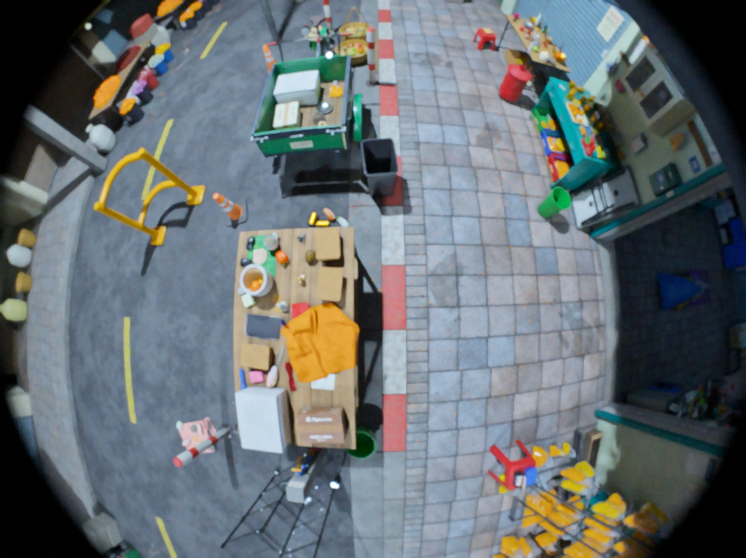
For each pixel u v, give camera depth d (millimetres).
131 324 2520
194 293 2582
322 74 2405
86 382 2364
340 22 3299
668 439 1191
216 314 2548
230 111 2973
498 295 2573
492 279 2599
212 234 2684
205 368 2456
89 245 2702
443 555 2080
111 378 2397
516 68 2448
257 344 1744
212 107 3004
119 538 1806
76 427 2174
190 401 2393
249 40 3282
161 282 2602
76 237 2654
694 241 2692
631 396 2223
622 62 1487
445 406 2408
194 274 2615
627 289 2570
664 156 1398
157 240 2651
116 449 2218
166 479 2197
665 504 956
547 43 2360
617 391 2369
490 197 2737
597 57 1864
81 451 2101
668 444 1206
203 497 2184
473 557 2056
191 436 2314
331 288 1712
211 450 2300
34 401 2101
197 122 2966
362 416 2396
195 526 2084
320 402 1684
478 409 2397
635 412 1859
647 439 1484
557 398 2392
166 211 2745
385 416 2395
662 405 1689
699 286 1897
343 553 2097
